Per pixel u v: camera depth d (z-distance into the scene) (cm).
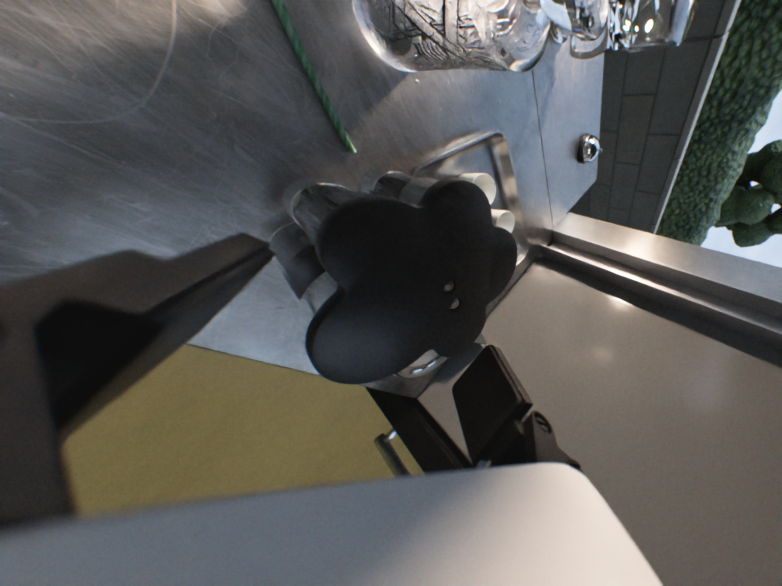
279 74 18.4
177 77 15.1
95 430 67.2
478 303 16.9
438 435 44.5
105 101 13.6
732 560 28.8
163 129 15.4
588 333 51.8
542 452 6.7
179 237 17.4
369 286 9.8
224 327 21.1
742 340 45.4
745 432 36.4
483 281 16.4
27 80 12.0
